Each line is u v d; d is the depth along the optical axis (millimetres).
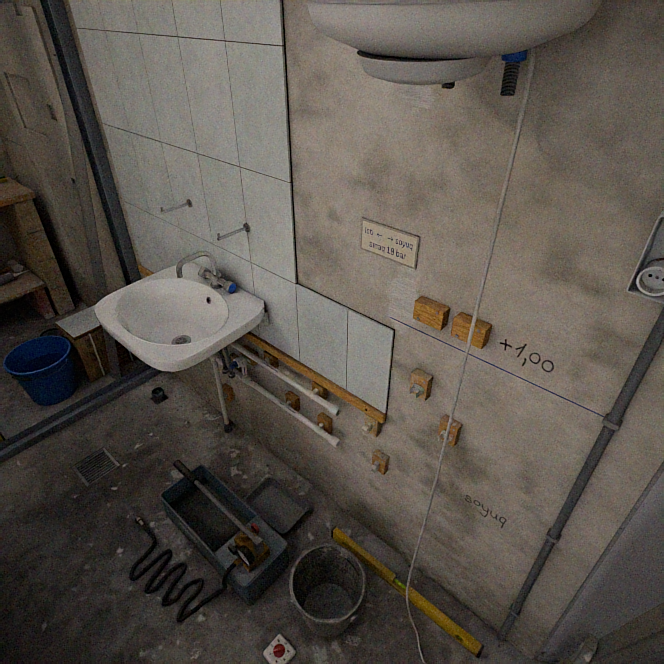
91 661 1421
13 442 2107
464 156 852
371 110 941
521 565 1255
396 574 1629
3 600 1565
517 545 1229
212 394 2231
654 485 894
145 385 2418
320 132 1057
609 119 678
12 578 1624
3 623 1508
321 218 1180
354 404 1413
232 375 1795
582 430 941
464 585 1487
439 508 1393
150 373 2443
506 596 1362
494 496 1205
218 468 1995
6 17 1885
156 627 1497
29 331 2809
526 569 1248
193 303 1634
